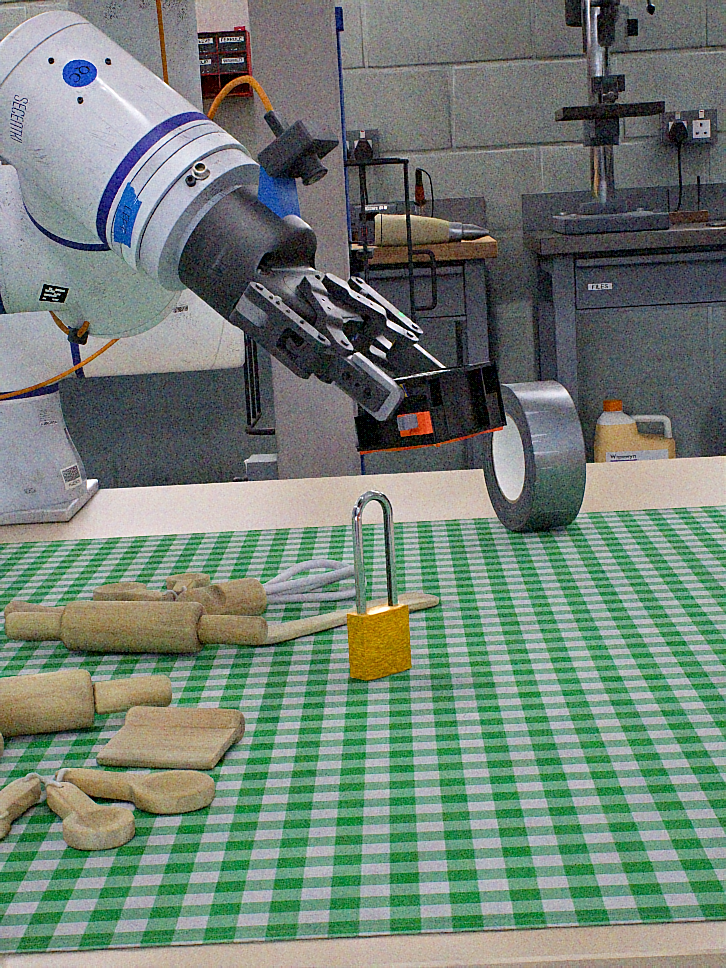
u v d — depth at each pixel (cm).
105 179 108.0
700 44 488.8
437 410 101.9
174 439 510.1
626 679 114.1
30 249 119.7
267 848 88.2
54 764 103.4
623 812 90.3
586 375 503.8
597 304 434.2
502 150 494.8
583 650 121.7
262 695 115.2
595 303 434.2
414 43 490.9
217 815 93.3
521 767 98.1
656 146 493.3
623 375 503.6
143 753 102.0
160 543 168.4
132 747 102.9
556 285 433.5
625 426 471.4
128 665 124.6
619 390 504.4
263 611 135.3
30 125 109.9
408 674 118.2
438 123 494.1
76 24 112.4
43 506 185.4
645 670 115.9
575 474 158.8
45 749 106.4
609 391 504.5
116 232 108.9
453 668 119.0
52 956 77.2
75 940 78.5
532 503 158.9
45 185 111.7
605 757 99.0
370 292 113.4
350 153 491.4
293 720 109.3
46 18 111.5
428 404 101.4
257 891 82.8
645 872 82.4
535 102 492.4
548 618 131.1
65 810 92.6
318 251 266.0
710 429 505.2
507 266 499.7
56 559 163.6
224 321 184.3
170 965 75.6
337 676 118.7
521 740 102.9
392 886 82.5
